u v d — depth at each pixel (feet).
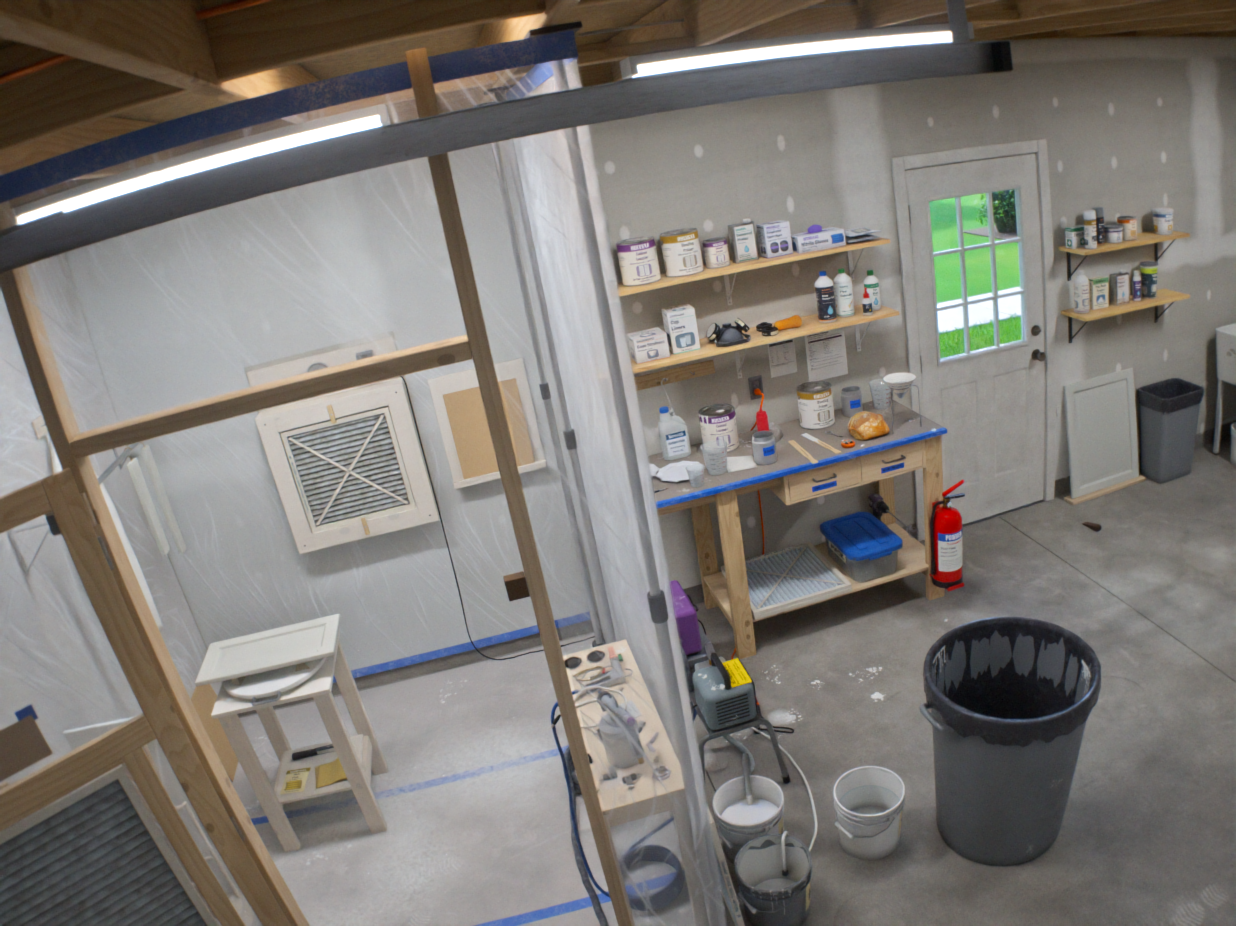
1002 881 8.202
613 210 12.321
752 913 8.313
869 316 12.801
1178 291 14.933
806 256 12.330
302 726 13.229
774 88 4.067
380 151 3.796
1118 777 9.081
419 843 10.429
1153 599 12.099
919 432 12.496
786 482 12.216
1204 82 13.593
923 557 13.547
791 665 12.671
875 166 12.895
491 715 12.807
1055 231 13.928
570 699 6.339
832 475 12.333
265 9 4.179
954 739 8.091
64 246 3.598
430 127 3.808
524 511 5.769
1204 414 16.089
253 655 10.124
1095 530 14.311
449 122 3.818
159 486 11.262
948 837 8.796
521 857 9.968
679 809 7.362
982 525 15.386
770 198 12.734
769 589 13.396
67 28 2.253
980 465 15.145
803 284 13.296
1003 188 13.440
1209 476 15.168
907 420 13.015
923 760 10.234
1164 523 14.018
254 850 6.239
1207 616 11.349
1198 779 8.636
